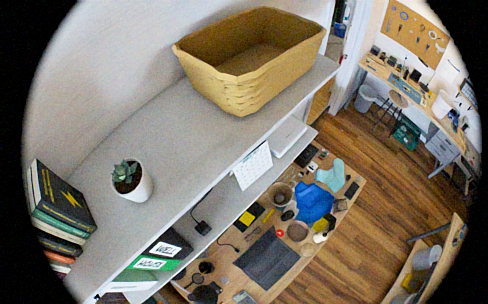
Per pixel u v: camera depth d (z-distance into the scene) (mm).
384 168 2327
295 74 492
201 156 418
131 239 329
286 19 515
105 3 239
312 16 820
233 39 538
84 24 233
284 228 1329
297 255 1220
